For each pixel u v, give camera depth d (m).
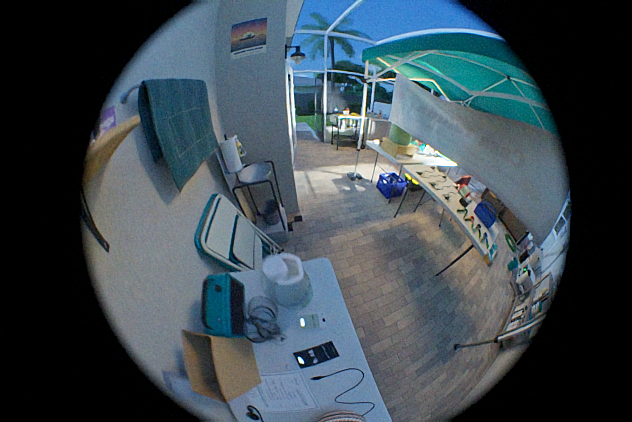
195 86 0.317
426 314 0.879
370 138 3.351
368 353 0.708
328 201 2.029
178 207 0.410
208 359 0.156
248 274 0.544
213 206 0.682
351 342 0.358
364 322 0.924
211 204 0.725
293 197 1.689
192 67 0.268
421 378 0.380
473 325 0.576
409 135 1.337
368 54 0.997
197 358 0.121
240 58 0.540
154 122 0.158
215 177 0.806
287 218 1.783
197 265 0.467
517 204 0.266
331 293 0.508
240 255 0.738
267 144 1.171
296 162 2.946
